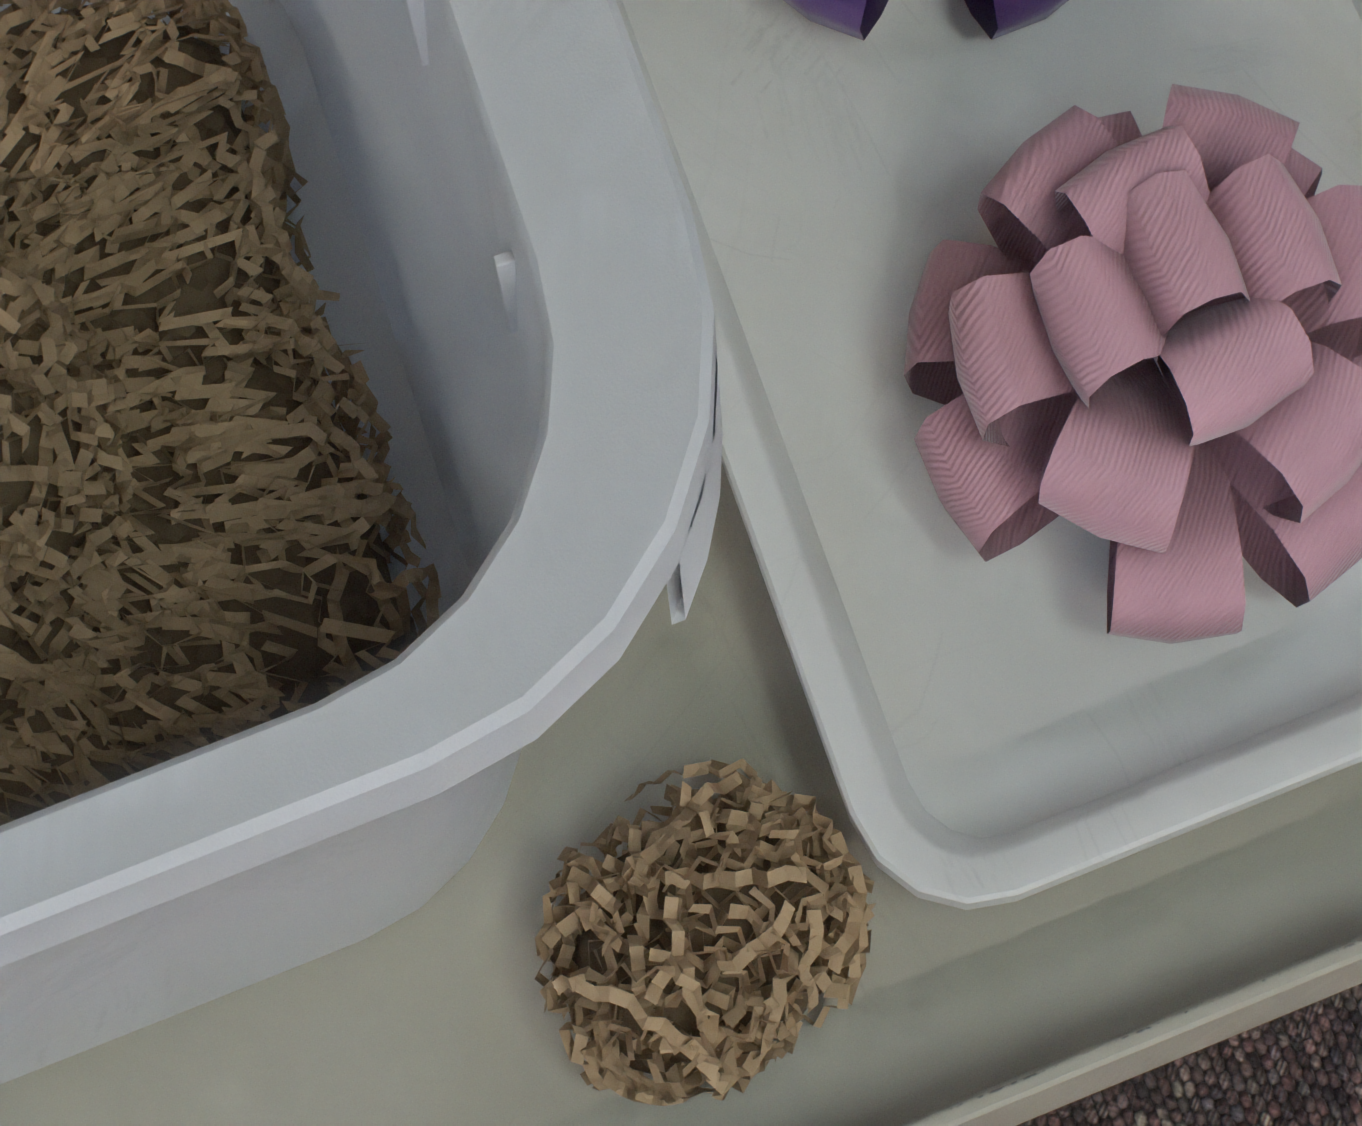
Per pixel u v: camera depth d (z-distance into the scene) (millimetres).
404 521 691
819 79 747
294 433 682
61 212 698
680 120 743
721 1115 659
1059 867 644
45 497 642
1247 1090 783
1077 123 672
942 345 682
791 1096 659
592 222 515
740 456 683
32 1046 637
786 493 684
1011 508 666
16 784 652
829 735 657
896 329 721
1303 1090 782
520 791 688
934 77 746
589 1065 640
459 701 484
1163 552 646
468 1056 666
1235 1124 780
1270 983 631
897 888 675
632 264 511
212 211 703
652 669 697
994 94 743
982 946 669
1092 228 646
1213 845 675
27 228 694
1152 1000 663
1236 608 658
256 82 727
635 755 690
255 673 660
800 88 747
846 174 737
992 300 655
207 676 658
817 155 739
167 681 656
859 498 706
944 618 694
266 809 480
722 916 632
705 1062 632
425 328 688
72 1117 666
